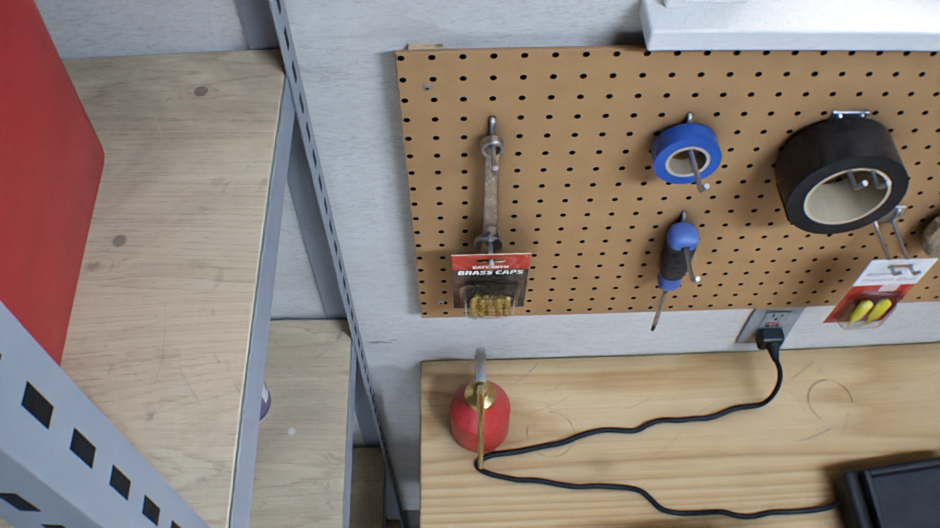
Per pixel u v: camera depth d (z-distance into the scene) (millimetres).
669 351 1211
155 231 605
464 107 752
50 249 536
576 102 749
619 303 1046
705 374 1190
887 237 936
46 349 523
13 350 246
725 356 1205
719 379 1185
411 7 686
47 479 263
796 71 718
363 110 786
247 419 535
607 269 980
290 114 704
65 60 708
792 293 1036
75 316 567
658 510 1083
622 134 785
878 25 653
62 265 554
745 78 725
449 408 1170
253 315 568
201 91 682
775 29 651
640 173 833
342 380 1047
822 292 1036
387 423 1415
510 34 712
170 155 645
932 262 859
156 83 689
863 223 805
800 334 1178
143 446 514
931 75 721
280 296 1064
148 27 696
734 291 1028
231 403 530
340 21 697
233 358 548
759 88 735
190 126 661
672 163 792
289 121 699
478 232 914
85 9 677
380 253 986
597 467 1118
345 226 940
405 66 710
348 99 774
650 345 1193
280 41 658
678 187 853
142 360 548
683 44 662
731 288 1022
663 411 1160
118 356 549
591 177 838
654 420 1146
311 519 950
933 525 1007
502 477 1107
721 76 723
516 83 728
